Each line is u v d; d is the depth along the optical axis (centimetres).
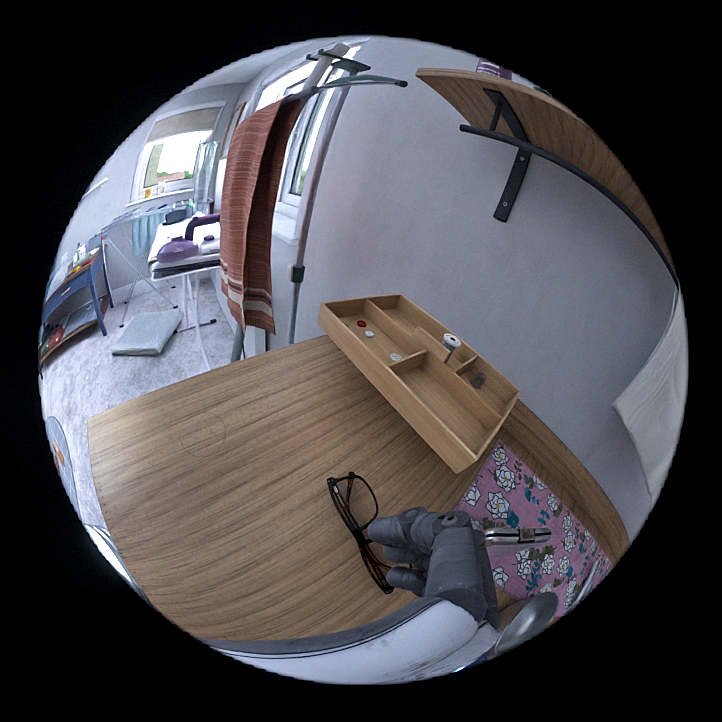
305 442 26.2
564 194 19.2
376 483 24.6
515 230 28.3
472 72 6.2
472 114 17.4
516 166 22.4
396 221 44.0
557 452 29.0
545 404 32.7
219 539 14.7
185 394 25.0
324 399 31.8
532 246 27.3
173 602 5.5
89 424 14.0
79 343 89.3
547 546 19.1
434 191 35.4
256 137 22.4
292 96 15.2
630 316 17.2
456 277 39.2
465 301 39.5
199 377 27.8
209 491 18.0
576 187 16.7
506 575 16.3
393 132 34.5
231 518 16.9
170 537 12.2
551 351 30.0
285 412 28.4
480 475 28.1
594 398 25.1
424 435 23.3
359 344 27.6
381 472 25.8
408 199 39.9
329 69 45.0
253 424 25.7
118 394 89.8
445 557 6.1
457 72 7.4
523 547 15.3
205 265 58.3
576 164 12.6
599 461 24.3
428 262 42.3
